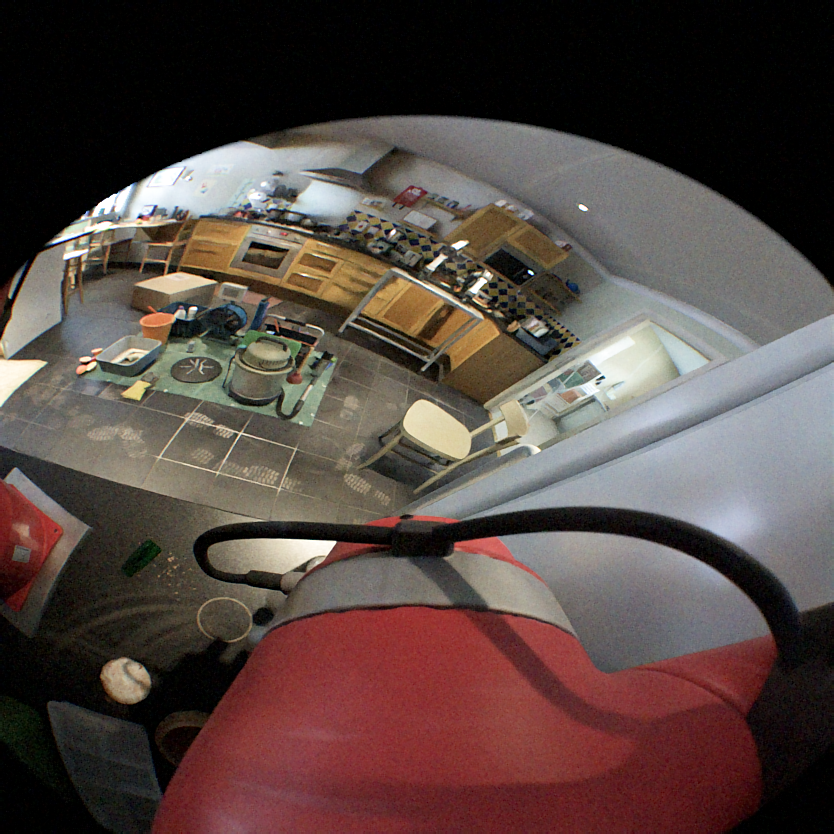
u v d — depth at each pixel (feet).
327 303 6.536
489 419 9.185
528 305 7.475
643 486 0.552
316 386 5.396
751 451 0.331
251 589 0.894
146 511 0.758
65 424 2.088
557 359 6.974
